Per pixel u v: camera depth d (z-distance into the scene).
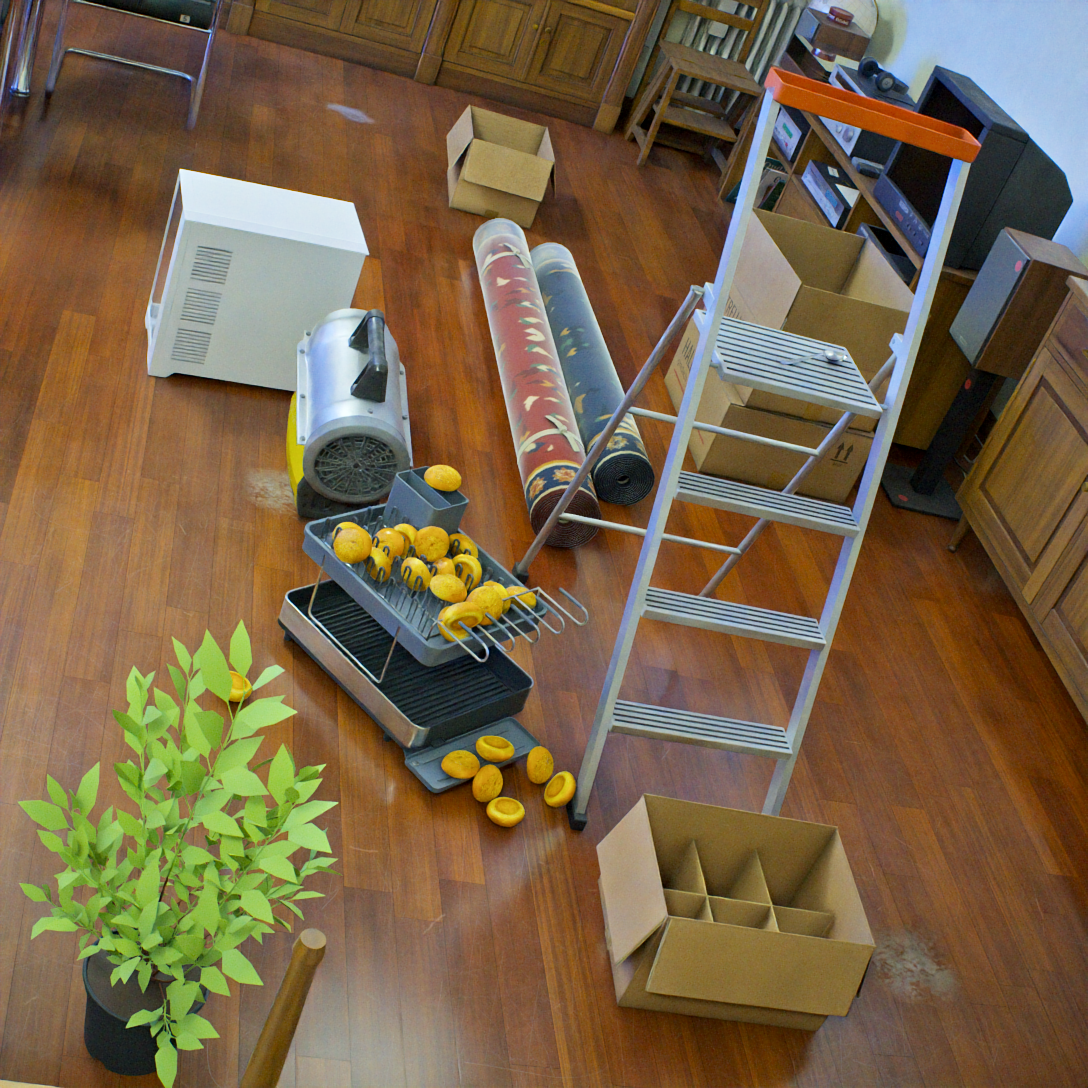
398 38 6.438
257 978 1.956
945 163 4.591
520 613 2.987
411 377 4.376
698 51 6.649
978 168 4.433
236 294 3.855
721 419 4.378
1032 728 3.928
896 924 3.144
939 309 4.664
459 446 4.150
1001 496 4.300
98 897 2.063
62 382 3.783
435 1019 2.576
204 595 3.294
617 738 3.354
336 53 6.444
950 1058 2.875
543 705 3.365
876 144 5.213
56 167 4.757
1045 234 4.701
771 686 3.704
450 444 4.143
